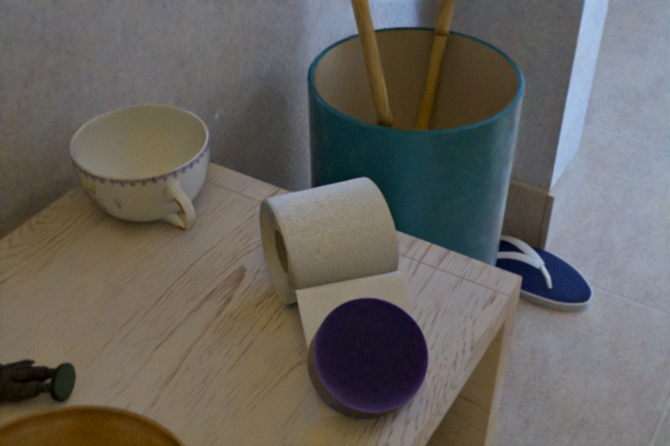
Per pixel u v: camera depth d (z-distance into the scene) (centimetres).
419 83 92.2
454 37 87.8
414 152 74.6
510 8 112.4
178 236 61.4
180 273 58.4
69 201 64.6
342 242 52.4
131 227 62.2
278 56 88.1
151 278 58.0
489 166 78.3
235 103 84.2
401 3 109.1
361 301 48.7
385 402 46.8
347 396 46.6
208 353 52.7
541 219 126.5
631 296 123.2
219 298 56.5
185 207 57.4
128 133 65.4
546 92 116.3
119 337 53.8
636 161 149.3
